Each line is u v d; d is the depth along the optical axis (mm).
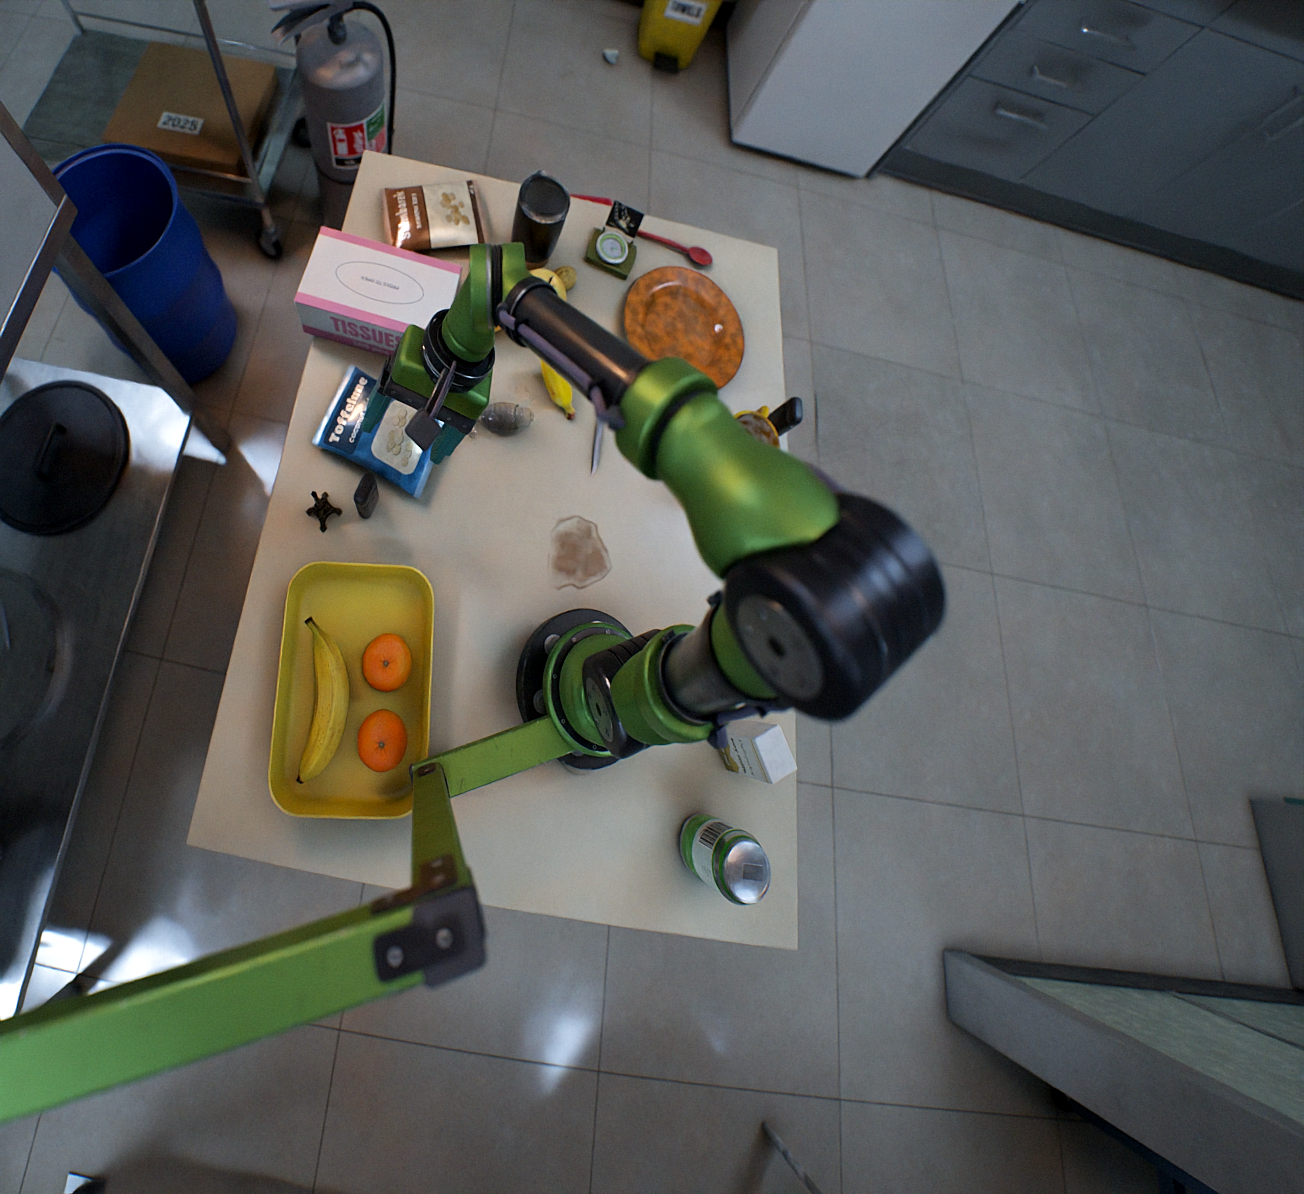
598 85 2116
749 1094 1190
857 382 1818
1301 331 2157
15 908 956
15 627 1101
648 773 708
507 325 407
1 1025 234
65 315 1604
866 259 1990
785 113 1902
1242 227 1943
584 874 665
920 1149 1183
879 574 227
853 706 222
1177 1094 863
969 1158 1185
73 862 1199
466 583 760
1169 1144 859
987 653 1573
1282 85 1528
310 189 1828
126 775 1265
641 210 1943
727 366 891
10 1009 909
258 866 1238
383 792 669
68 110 1532
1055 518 1739
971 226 2109
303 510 768
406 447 775
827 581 227
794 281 1920
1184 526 1786
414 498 789
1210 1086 836
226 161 1469
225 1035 231
